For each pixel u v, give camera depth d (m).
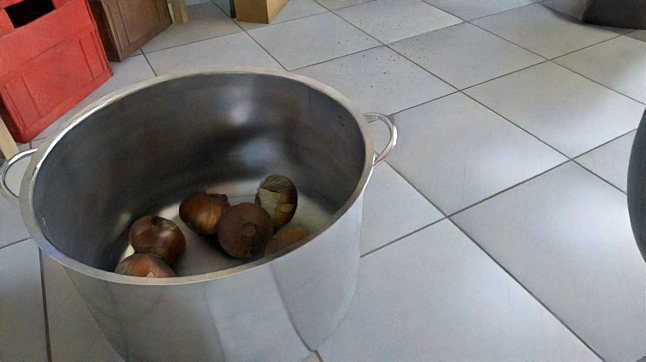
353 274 0.556
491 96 1.020
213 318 0.418
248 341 0.456
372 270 0.657
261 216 0.648
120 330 0.458
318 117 0.642
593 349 0.556
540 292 0.621
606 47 1.197
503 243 0.690
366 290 0.630
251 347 0.464
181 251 0.650
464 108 0.985
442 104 1.001
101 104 0.593
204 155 0.740
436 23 1.348
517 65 1.130
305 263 0.428
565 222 0.720
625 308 0.598
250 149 0.745
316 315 0.496
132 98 0.624
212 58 1.210
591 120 0.937
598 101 0.993
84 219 0.593
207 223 0.660
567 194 0.769
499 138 0.897
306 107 0.649
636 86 1.037
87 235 0.600
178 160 0.724
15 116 0.886
